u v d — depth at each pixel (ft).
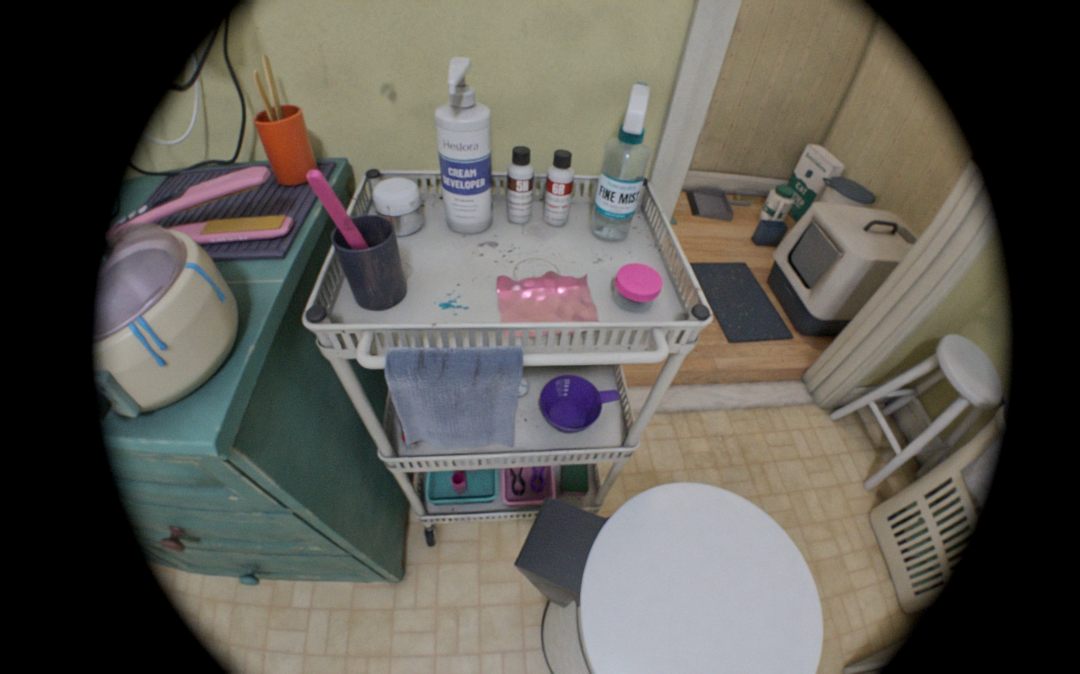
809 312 4.903
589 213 2.060
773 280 5.640
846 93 6.048
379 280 1.394
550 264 1.771
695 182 7.232
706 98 1.774
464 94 1.436
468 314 1.536
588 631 1.344
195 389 0.968
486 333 1.339
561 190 1.804
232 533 1.659
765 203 6.758
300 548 1.878
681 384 4.505
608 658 1.283
